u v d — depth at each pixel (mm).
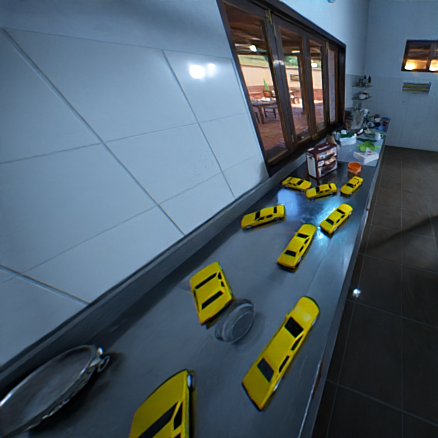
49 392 328
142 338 406
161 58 453
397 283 1106
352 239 684
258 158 864
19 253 317
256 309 467
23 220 315
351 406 683
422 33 2386
